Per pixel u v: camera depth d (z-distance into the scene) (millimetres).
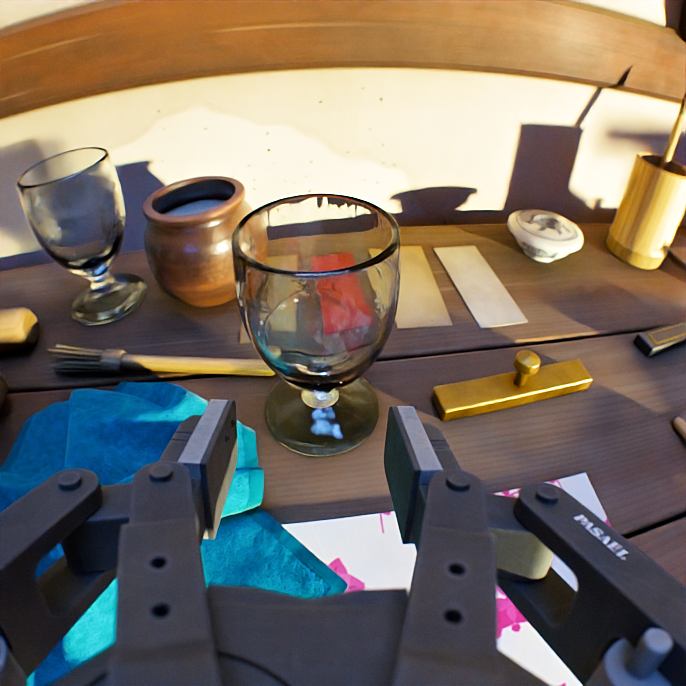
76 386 299
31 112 351
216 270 326
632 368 312
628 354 323
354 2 329
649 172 361
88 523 73
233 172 442
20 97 326
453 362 317
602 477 244
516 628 181
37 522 63
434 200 499
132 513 71
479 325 347
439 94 412
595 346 330
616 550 66
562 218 420
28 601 56
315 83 391
